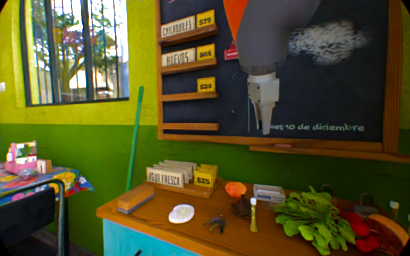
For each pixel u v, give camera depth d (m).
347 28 0.503
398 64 0.457
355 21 0.495
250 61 0.311
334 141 0.523
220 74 0.674
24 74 1.532
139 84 0.894
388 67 0.466
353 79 0.503
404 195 0.491
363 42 0.490
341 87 0.515
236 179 0.697
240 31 0.288
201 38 0.699
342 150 0.481
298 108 0.565
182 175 0.600
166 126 0.754
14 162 1.004
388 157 0.443
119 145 0.987
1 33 1.575
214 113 0.695
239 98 0.647
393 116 0.467
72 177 1.000
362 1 0.486
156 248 0.417
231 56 0.631
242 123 0.648
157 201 0.533
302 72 0.555
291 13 0.239
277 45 0.283
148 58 0.857
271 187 0.576
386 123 0.474
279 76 0.584
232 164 0.700
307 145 0.553
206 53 0.661
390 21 0.458
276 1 0.234
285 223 0.420
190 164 0.732
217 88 0.683
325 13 0.522
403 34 0.473
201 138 0.717
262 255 0.325
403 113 0.483
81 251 1.199
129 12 0.893
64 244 1.007
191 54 0.689
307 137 0.560
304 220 0.403
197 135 0.725
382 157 0.447
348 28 0.502
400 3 0.468
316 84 0.541
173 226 0.411
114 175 1.022
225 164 0.714
